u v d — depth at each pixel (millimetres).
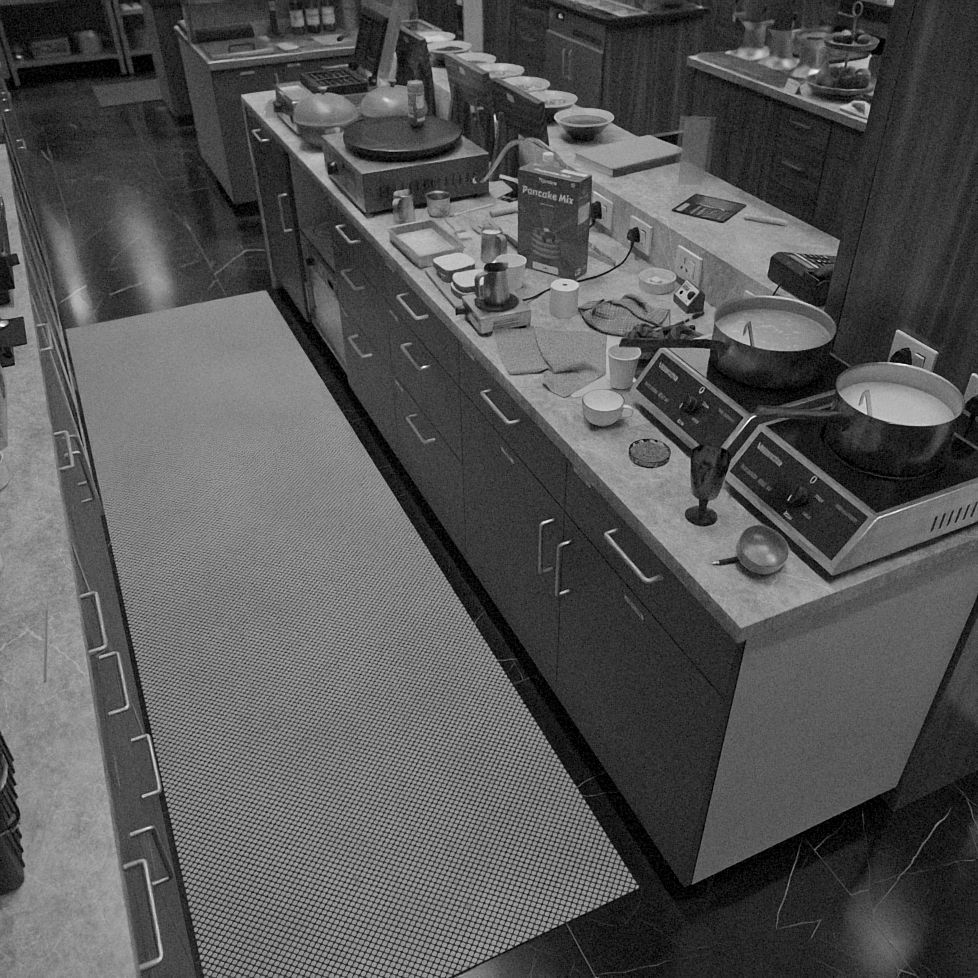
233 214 5769
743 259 2472
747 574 1709
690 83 6458
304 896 2238
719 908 2208
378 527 3336
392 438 3504
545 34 6701
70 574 1733
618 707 2214
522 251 2758
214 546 3263
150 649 2880
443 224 3061
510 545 2610
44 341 2985
